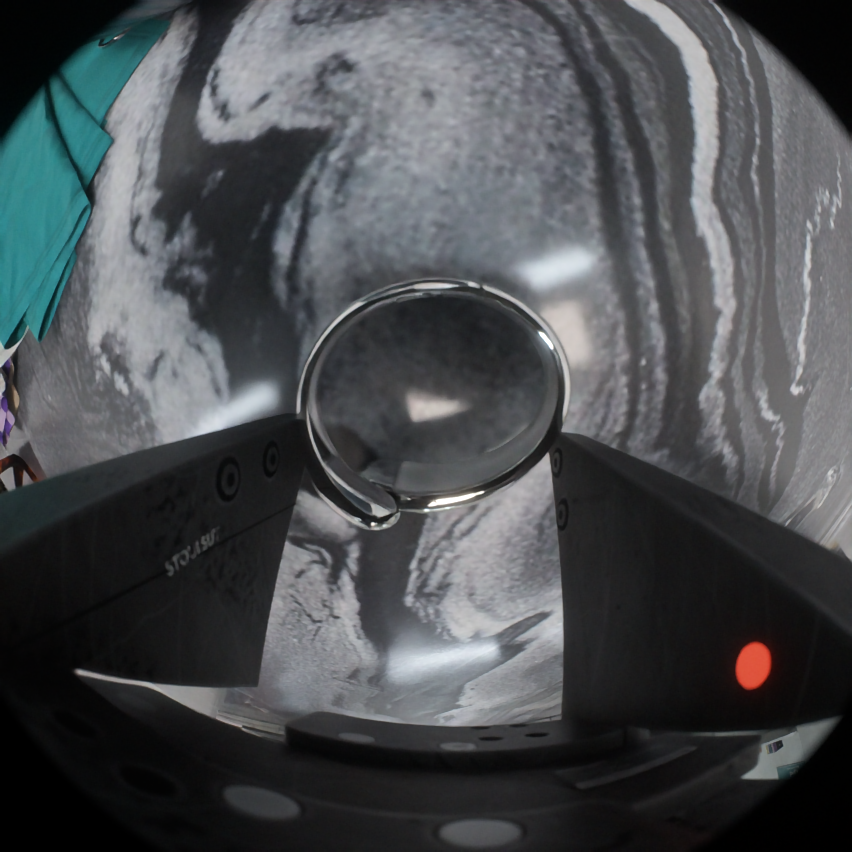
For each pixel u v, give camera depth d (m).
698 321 0.087
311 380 0.090
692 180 0.065
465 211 0.078
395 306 0.090
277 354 0.097
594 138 0.064
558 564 0.138
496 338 0.093
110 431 0.112
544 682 0.215
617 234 0.077
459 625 0.162
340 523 0.127
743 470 0.115
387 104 0.063
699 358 0.092
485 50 0.053
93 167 0.057
